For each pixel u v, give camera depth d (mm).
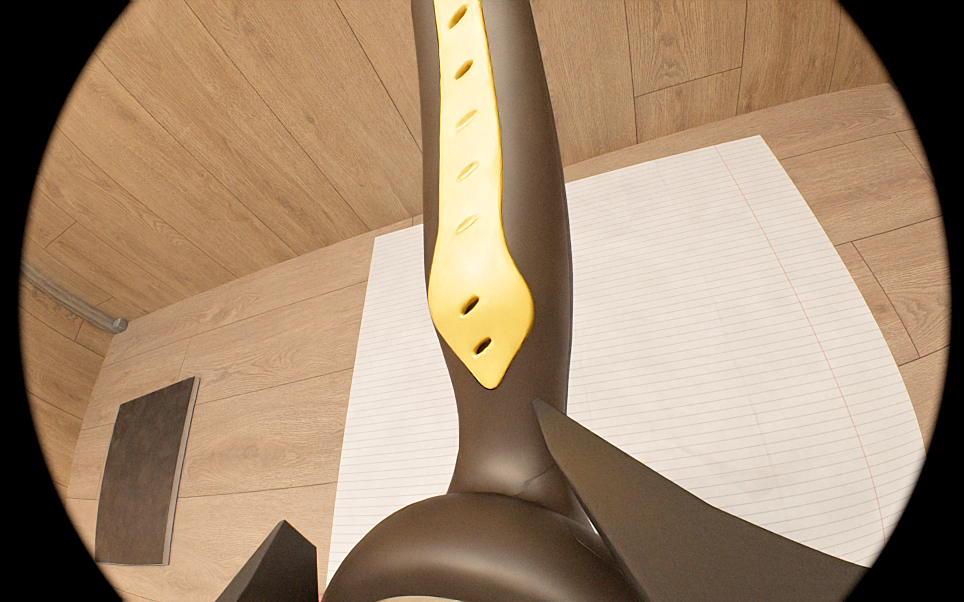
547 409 66
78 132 362
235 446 425
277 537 70
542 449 75
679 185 406
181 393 488
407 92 387
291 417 419
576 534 61
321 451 385
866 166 343
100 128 366
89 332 611
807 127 390
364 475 357
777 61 375
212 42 323
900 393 245
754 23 343
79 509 464
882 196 322
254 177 450
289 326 495
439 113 76
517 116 71
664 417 299
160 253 531
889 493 217
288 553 71
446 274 70
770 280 324
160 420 476
